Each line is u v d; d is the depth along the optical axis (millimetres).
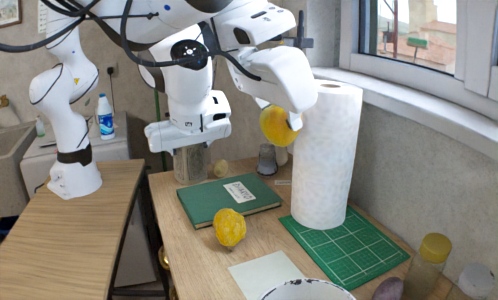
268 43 1006
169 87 533
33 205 730
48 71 653
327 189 554
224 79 1523
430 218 480
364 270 473
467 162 389
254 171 847
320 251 530
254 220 634
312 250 534
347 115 500
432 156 467
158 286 1509
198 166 769
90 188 824
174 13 283
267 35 329
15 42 1242
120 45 345
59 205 749
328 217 579
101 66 1558
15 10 1161
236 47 393
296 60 350
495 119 388
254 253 537
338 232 580
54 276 489
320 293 390
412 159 517
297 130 465
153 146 667
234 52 470
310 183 561
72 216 707
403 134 531
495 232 329
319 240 560
